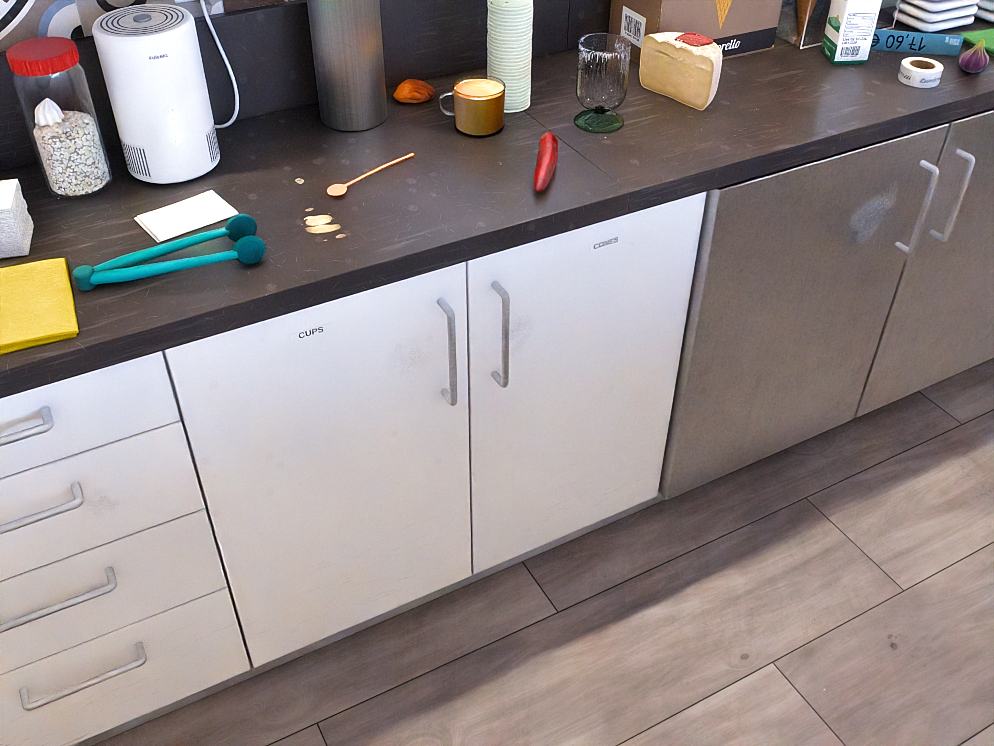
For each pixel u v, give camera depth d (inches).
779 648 75.31
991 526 85.00
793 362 77.89
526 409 66.41
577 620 77.33
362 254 52.54
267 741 69.17
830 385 82.88
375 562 68.02
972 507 86.74
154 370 50.08
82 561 55.06
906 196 72.29
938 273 80.97
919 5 77.56
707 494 87.96
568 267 60.47
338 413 58.12
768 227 66.42
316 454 59.19
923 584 80.09
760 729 69.99
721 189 61.99
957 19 78.76
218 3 61.08
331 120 63.92
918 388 91.27
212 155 59.09
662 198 59.58
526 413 66.65
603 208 57.63
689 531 84.55
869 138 66.01
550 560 82.04
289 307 50.73
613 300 64.30
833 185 67.25
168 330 47.97
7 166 59.80
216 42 61.27
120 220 55.28
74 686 58.54
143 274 49.79
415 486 65.41
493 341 61.02
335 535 64.33
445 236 53.98
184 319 48.06
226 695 72.02
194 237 51.94
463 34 69.93
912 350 86.43
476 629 76.65
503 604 78.52
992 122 72.23
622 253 62.12
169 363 50.32
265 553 62.05
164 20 54.36
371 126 64.29
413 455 63.52
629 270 63.37
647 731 69.87
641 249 62.77
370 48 61.17
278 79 65.13
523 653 74.94
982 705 71.42
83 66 58.61
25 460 49.39
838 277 74.06
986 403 97.69
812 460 91.35
